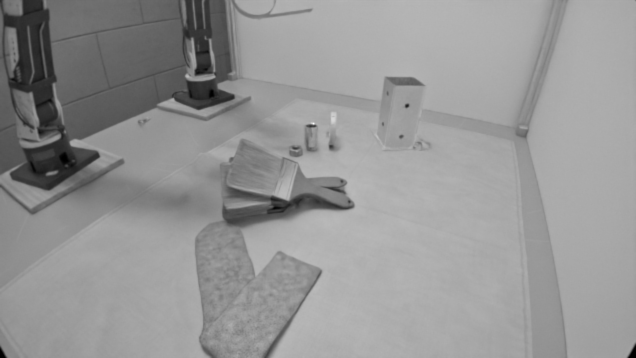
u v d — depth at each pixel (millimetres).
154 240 479
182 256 454
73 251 448
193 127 847
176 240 481
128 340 337
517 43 802
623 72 355
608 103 392
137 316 365
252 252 466
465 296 405
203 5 812
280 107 993
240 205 491
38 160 565
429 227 521
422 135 837
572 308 353
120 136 794
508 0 763
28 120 523
